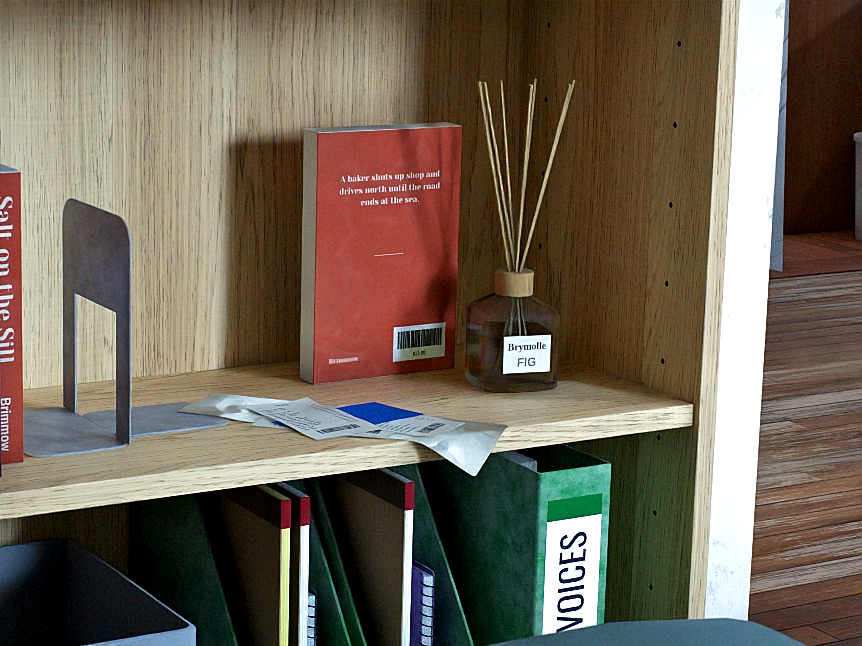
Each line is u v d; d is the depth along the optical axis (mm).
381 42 1865
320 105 1846
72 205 1650
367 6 1851
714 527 2188
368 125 1874
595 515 1750
